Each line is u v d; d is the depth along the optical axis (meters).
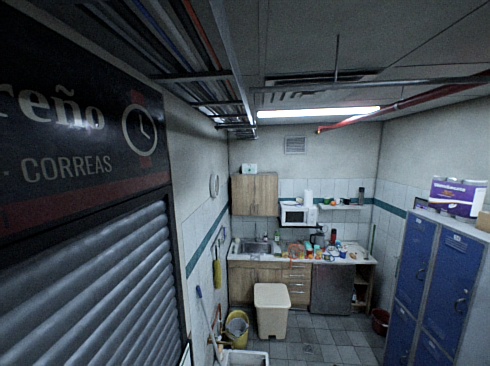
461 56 0.765
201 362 1.497
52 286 0.448
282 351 2.153
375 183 2.702
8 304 0.362
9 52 0.353
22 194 0.373
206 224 1.648
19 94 0.369
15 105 0.363
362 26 0.569
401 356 1.608
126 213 0.684
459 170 1.558
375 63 0.818
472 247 1.096
